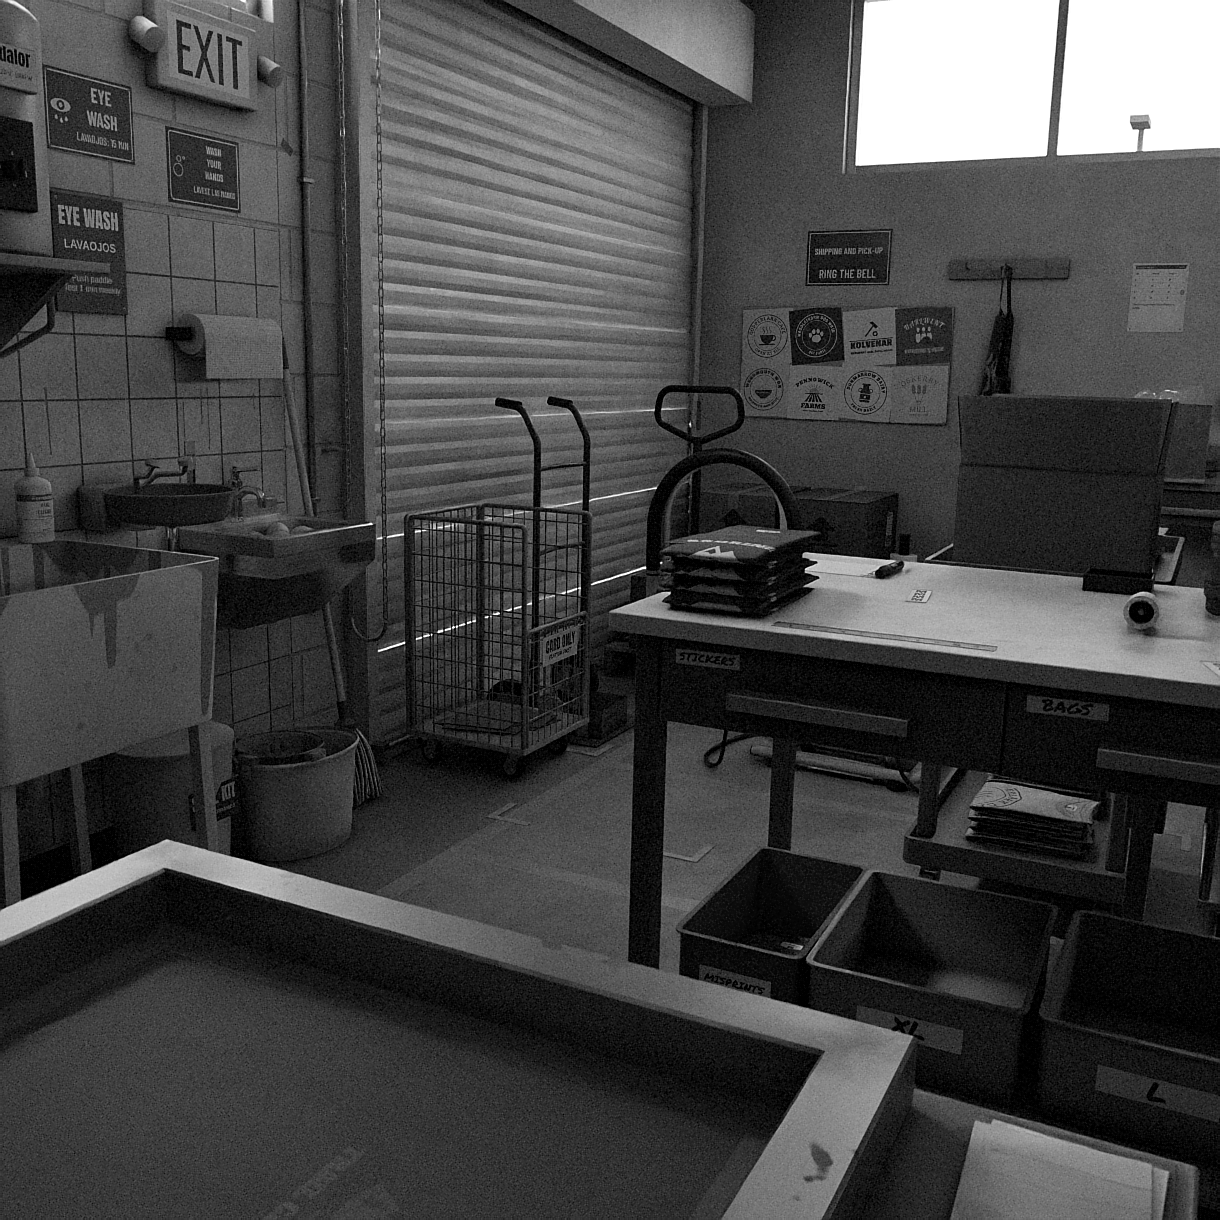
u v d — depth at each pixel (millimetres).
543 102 4449
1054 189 5106
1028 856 2785
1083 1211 518
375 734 3840
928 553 5609
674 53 4728
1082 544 2572
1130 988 2054
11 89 2169
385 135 3654
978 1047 1780
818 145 5524
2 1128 563
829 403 5692
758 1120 584
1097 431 2504
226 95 3053
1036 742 1577
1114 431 2489
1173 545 3149
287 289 3387
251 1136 563
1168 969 2019
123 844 2858
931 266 5388
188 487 2924
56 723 2162
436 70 3848
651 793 1872
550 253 4564
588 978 643
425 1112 584
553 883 3003
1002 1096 1777
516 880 3016
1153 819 2236
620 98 4968
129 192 2873
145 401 2983
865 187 5460
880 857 3208
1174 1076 1656
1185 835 3400
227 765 2917
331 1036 649
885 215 5441
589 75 4713
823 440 5746
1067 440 2537
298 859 3111
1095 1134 1718
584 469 4337
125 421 2935
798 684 1715
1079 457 2538
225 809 2912
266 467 3386
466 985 671
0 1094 589
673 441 5729
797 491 5517
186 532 3063
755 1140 570
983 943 2159
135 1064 618
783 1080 589
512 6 4194
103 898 727
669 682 1808
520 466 4506
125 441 2942
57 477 2780
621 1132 572
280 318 3375
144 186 2910
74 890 734
